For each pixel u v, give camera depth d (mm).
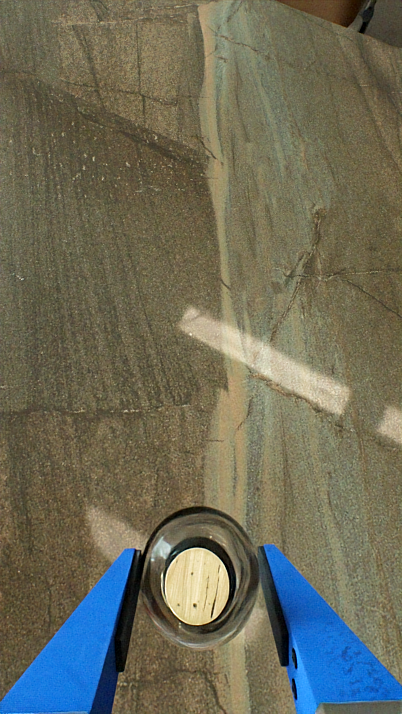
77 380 398
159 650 330
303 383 401
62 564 348
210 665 327
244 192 470
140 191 468
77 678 74
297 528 360
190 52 537
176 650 330
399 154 491
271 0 571
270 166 482
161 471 373
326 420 390
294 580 102
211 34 548
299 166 482
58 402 391
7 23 548
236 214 460
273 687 323
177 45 541
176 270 437
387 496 369
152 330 415
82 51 535
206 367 404
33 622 334
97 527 357
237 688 323
